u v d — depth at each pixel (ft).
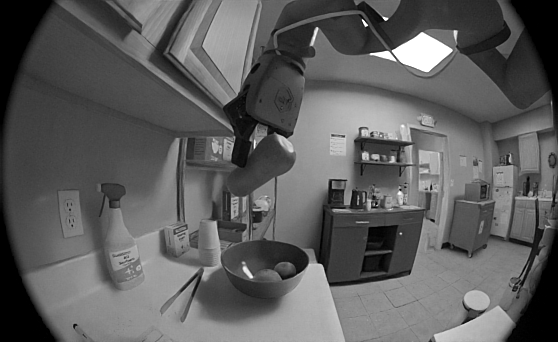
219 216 3.507
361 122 6.527
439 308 2.066
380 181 6.335
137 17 0.263
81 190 0.611
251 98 0.645
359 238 4.810
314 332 0.731
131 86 0.664
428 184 13.626
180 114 1.277
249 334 0.701
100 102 0.704
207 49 0.836
